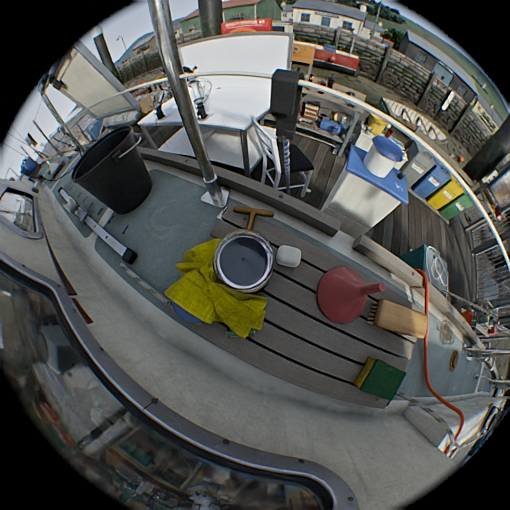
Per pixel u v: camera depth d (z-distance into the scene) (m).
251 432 0.150
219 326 0.282
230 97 1.310
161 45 0.060
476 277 1.451
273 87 0.103
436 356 0.284
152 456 0.057
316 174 1.937
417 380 0.263
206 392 0.202
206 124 1.157
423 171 1.516
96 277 0.302
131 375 0.147
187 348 0.287
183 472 0.055
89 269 0.303
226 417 0.165
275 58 0.957
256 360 0.265
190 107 0.173
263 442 0.136
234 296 0.250
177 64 0.098
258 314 0.285
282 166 1.346
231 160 1.685
